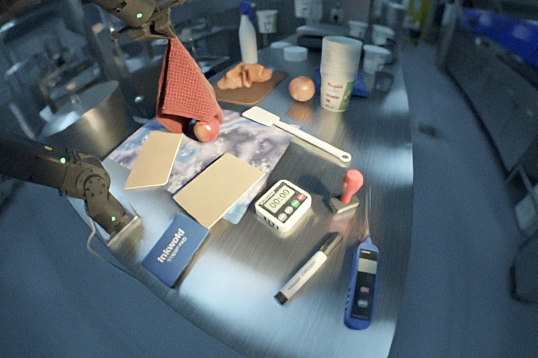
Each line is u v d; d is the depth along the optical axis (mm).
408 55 4058
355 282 247
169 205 366
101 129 540
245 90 647
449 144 1778
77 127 468
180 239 303
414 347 753
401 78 739
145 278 275
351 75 461
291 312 245
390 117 529
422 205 1329
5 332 568
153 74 1316
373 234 310
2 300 733
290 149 449
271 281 274
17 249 1105
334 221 331
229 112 564
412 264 1063
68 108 508
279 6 2573
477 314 762
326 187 378
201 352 829
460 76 2671
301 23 1515
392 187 369
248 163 426
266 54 936
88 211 263
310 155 435
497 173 1479
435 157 1653
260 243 313
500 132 1483
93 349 742
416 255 1096
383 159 420
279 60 859
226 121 534
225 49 2337
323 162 420
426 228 1207
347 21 1341
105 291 1003
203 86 402
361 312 220
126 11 195
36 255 1101
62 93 959
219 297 261
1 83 1981
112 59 765
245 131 498
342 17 1302
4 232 1213
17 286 869
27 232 1247
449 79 3175
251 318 242
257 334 228
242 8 674
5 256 1025
